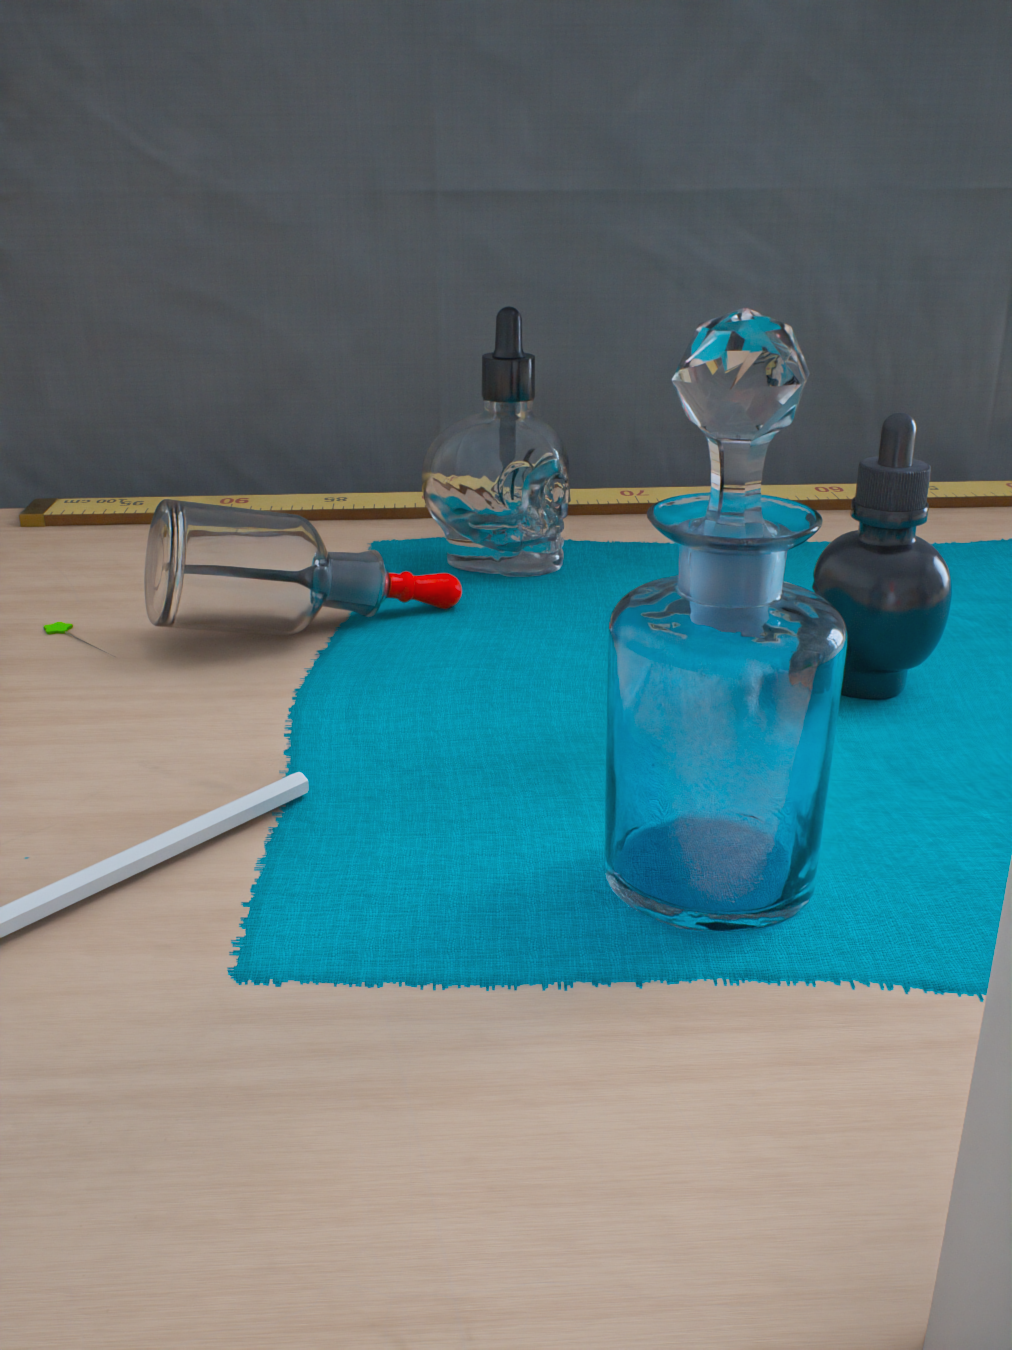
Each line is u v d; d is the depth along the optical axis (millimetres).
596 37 626
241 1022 284
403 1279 221
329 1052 274
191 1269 223
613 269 669
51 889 318
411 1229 231
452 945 308
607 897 327
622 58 629
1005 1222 170
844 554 423
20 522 626
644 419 700
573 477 714
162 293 665
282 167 645
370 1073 268
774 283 679
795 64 638
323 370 685
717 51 631
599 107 638
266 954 305
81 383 681
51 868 342
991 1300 175
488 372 529
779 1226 231
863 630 420
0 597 535
